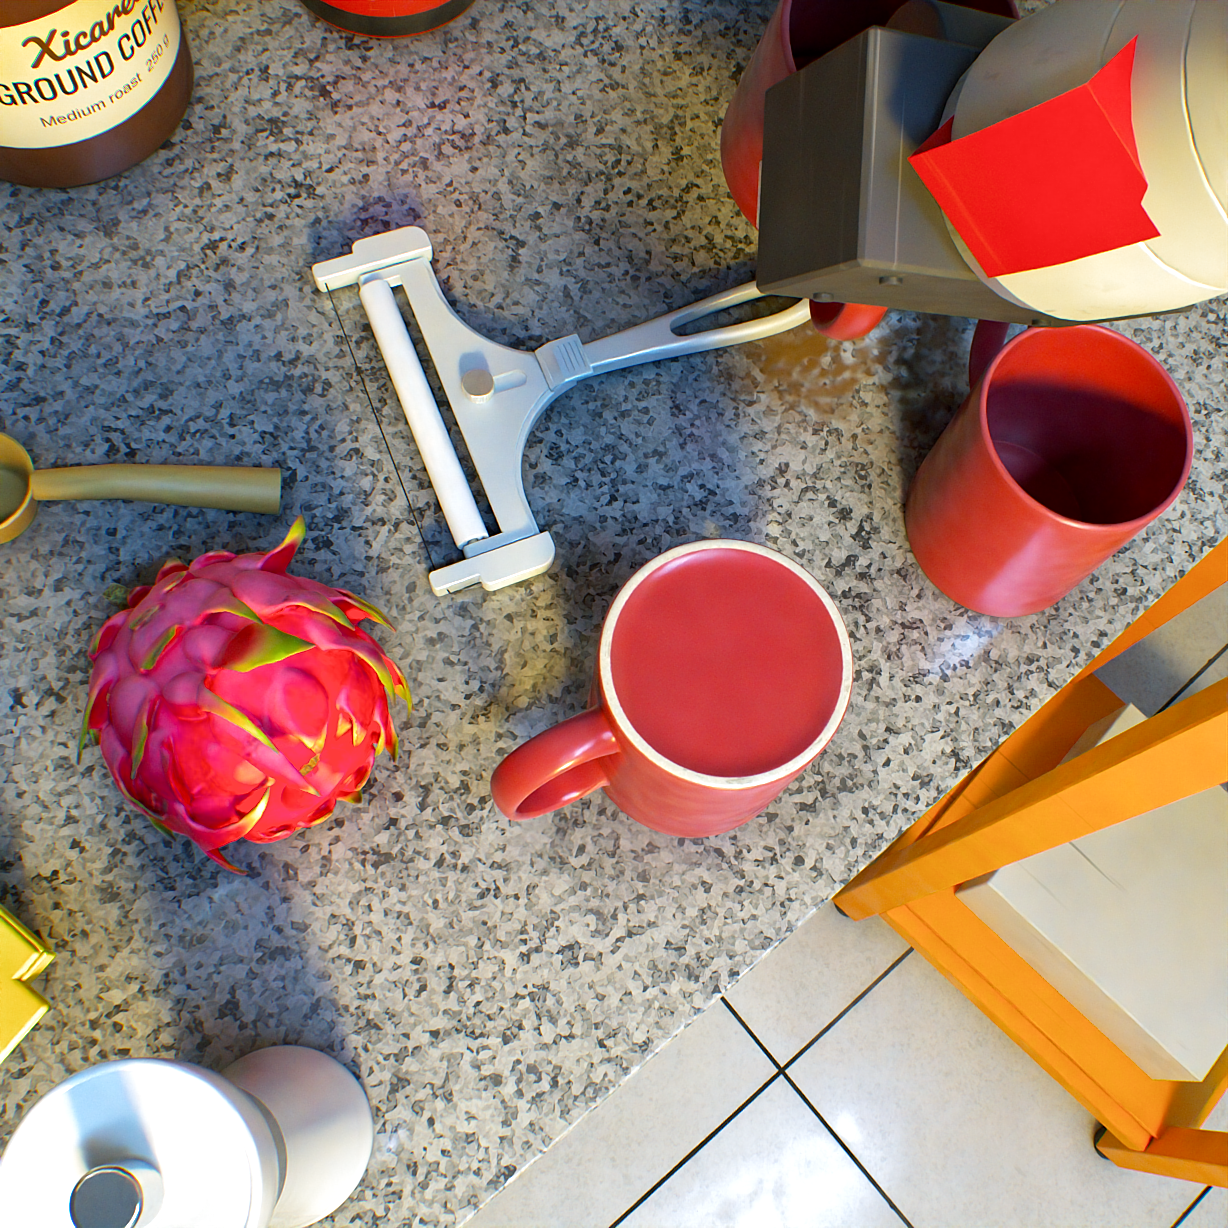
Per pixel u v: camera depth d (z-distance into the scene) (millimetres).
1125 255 274
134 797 401
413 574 497
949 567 513
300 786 382
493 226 546
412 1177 436
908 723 515
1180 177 245
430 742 480
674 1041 1328
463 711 485
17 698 458
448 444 502
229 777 387
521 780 404
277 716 390
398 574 496
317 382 512
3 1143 416
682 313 537
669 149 572
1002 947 1263
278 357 512
